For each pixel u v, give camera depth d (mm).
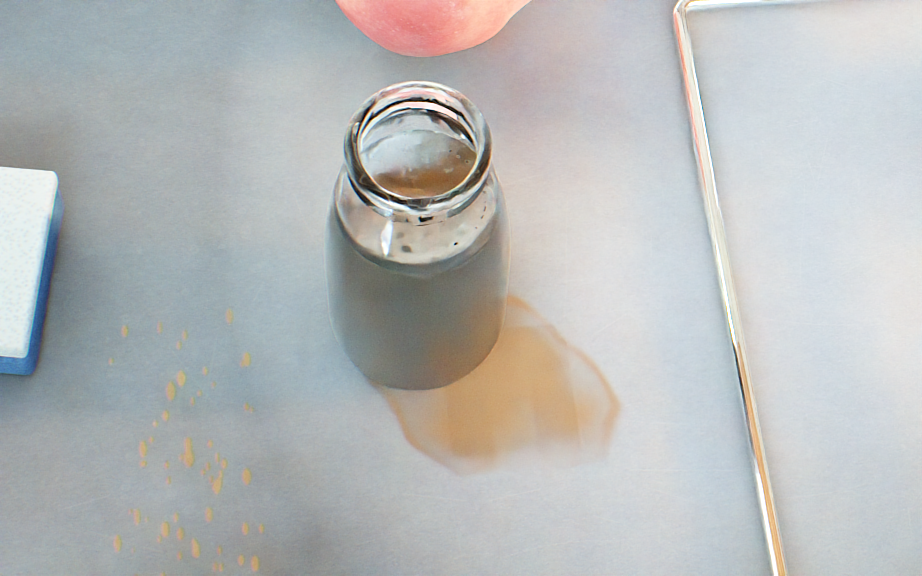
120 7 786
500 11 767
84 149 757
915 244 805
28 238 709
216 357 731
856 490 754
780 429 760
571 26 820
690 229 790
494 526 723
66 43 775
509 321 759
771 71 828
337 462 722
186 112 772
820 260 794
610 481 738
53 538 689
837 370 775
